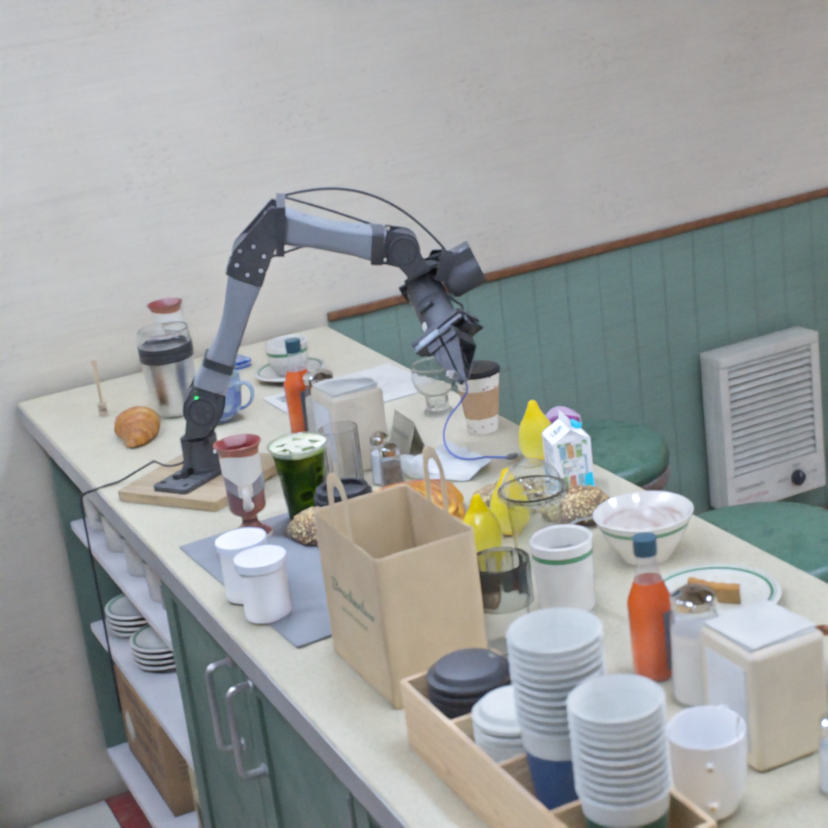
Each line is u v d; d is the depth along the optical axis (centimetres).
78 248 350.4
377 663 207.7
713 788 171.2
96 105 345.2
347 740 200.0
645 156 402.5
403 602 202.2
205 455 285.8
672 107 402.5
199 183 358.0
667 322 415.9
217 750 269.4
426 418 306.8
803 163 422.1
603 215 401.4
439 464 209.2
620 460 343.8
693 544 239.4
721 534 241.4
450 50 375.2
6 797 371.8
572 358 406.7
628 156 400.5
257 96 359.0
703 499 433.0
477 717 179.9
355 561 206.2
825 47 416.8
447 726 182.9
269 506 275.7
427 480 214.1
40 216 345.6
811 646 180.1
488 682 186.7
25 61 337.4
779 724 180.7
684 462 427.8
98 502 295.8
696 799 172.4
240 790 261.3
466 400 292.9
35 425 336.2
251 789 251.5
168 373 322.6
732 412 420.9
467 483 273.5
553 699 164.4
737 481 425.7
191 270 361.7
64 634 368.6
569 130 392.3
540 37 383.7
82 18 340.2
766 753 180.9
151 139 351.6
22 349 350.4
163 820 344.7
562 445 261.0
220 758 268.8
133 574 327.4
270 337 372.8
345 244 276.7
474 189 385.5
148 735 350.2
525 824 169.1
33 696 368.9
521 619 170.1
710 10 400.8
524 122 386.9
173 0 346.9
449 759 184.8
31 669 367.3
